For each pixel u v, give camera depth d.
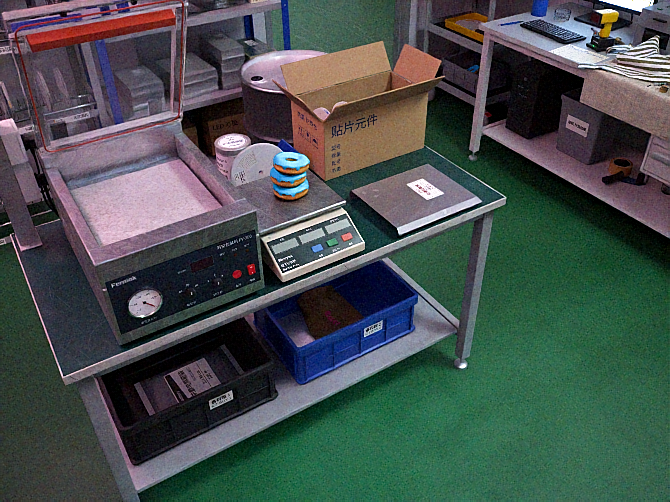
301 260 1.581
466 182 1.948
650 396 2.222
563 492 1.936
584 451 2.049
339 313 2.274
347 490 1.951
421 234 1.751
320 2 5.921
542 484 1.958
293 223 1.640
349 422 2.151
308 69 2.001
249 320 2.294
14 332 2.516
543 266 2.798
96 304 1.529
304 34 5.229
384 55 2.123
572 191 3.280
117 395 2.011
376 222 1.785
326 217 1.659
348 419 2.161
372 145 1.993
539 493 1.934
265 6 2.914
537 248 2.902
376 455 2.048
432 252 2.889
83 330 1.459
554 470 1.996
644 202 2.868
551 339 2.446
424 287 2.698
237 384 1.867
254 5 2.908
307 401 2.000
